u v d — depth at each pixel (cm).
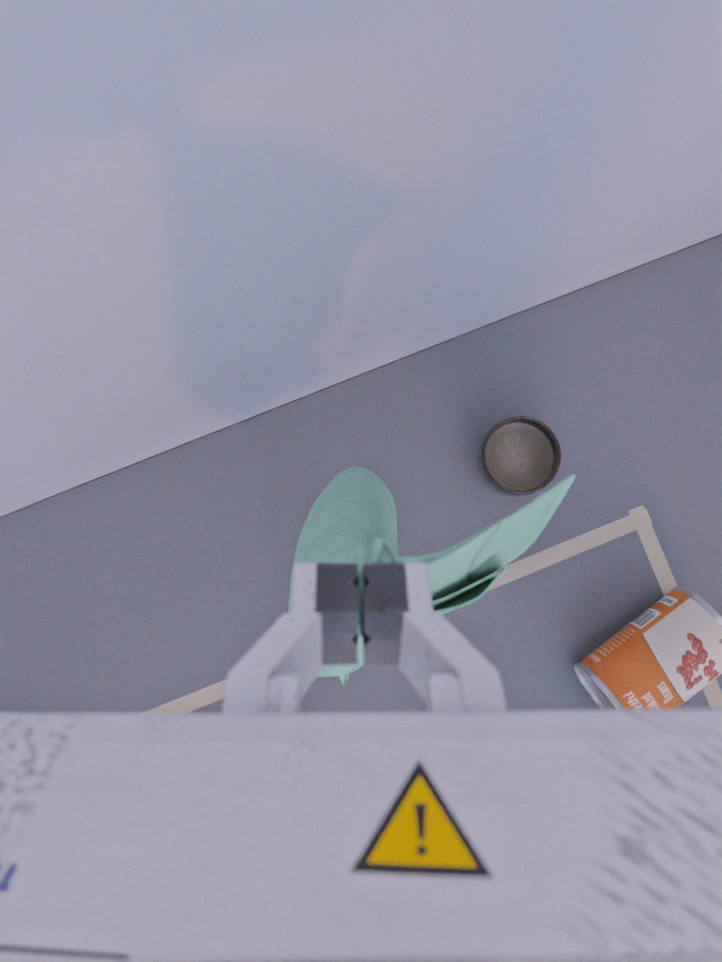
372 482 47.9
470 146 33.0
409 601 15.2
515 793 10.8
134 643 62.9
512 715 12.0
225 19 20.5
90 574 63.6
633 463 63.6
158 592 63.3
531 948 9.1
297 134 27.1
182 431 60.7
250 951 9.0
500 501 63.5
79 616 63.2
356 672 62.3
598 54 29.5
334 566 16.0
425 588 15.5
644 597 62.4
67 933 9.2
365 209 35.1
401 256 42.5
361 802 10.7
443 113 29.5
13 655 63.0
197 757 11.2
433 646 14.1
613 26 28.0
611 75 31.5
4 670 62.8
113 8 18.7
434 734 11.6
